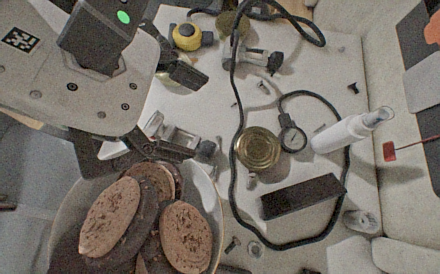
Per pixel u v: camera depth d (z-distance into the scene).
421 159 0.293
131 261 0.189
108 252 0.175
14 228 1.062
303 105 0.416
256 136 0.357
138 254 0.198
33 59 0.108
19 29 0.107
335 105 0.418
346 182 0.360
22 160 1.194
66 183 1.154
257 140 0.355
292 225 0.331
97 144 0.522
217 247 0.239
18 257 1.015
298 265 0.310
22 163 1.187
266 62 0.422
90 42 0.090
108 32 0.083
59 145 1.235
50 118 0.118
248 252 0.307
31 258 1.015
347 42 0.485
